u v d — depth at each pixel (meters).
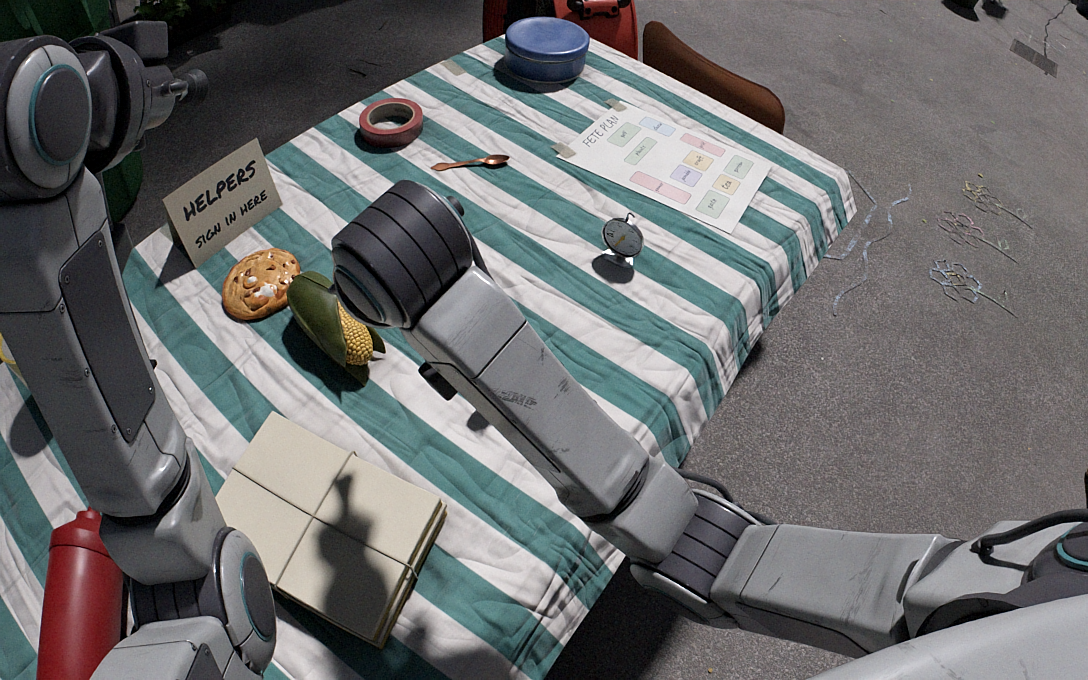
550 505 0.563
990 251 2.578
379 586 0.416
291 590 0.375
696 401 0.749
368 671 0.393
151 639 0.176
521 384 0.342
